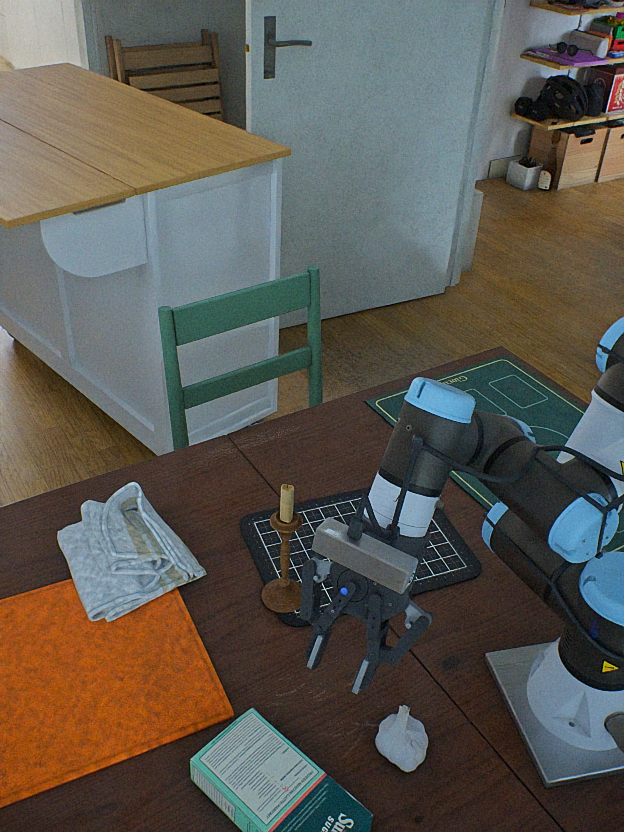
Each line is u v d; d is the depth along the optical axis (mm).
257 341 2380
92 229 1819
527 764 899
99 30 3128
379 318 3244
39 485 2346
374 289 3242
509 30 4175
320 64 2621
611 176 4693
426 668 999
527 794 871
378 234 3103
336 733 920
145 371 2251
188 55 3261
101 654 988
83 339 2476
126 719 918
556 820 850
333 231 2997
